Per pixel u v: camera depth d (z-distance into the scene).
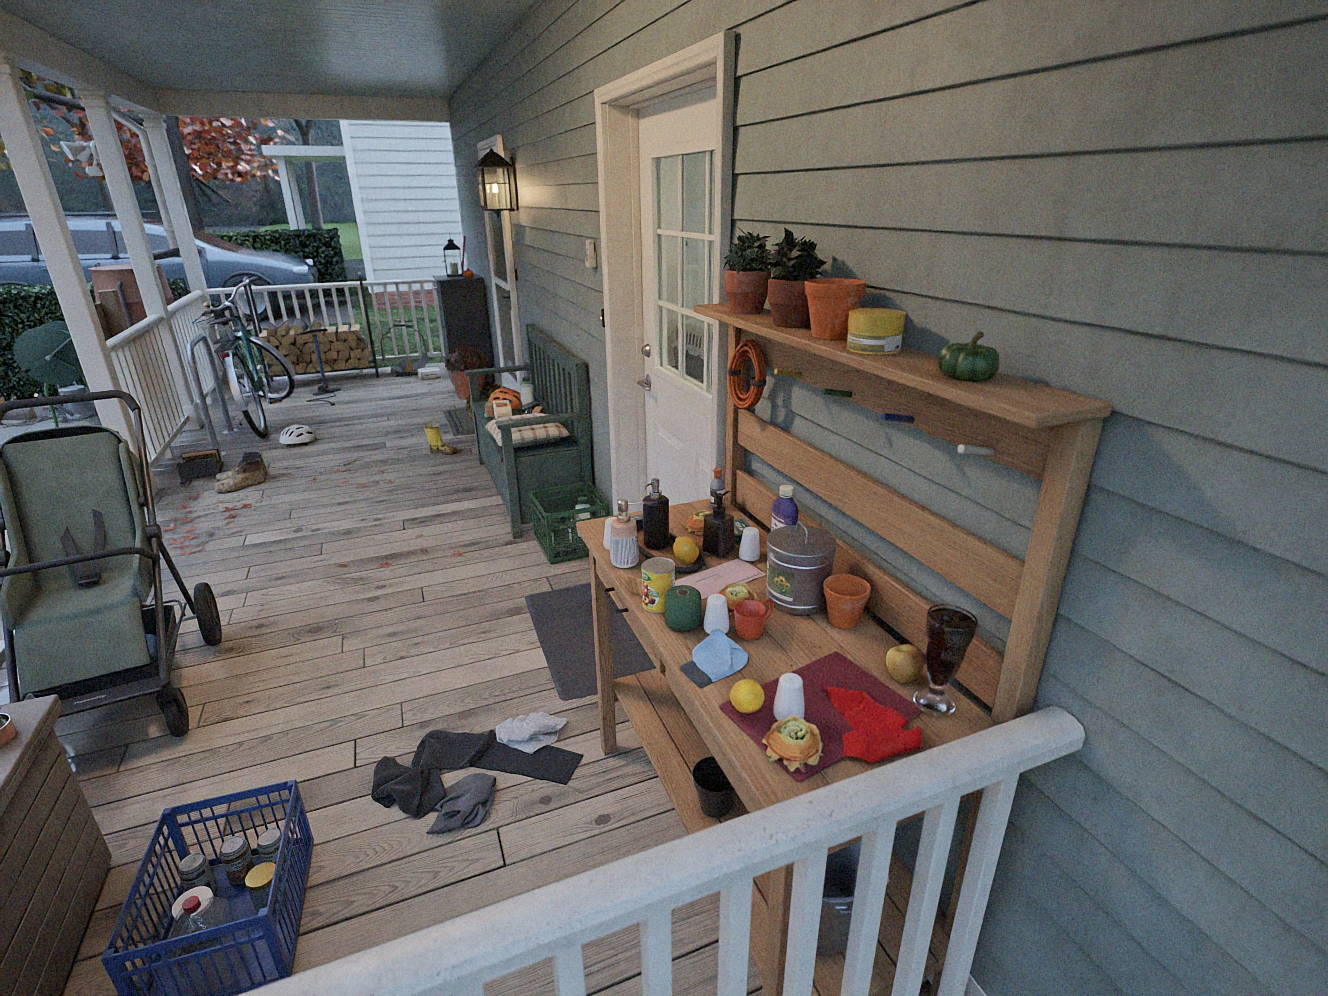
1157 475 0.965
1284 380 0.814
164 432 5.021
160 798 2.177
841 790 1.014
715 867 0.909
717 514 1.787
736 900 0.973
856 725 1.231
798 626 1.522
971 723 1.239
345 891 1.880
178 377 5.489
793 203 1.673
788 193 1.689
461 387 6.357
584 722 2.474
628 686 2.239
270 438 5.431
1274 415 0.825
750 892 0.979
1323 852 0.847
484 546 3.723
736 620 1.473
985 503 1.258
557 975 0.890
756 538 1.777
